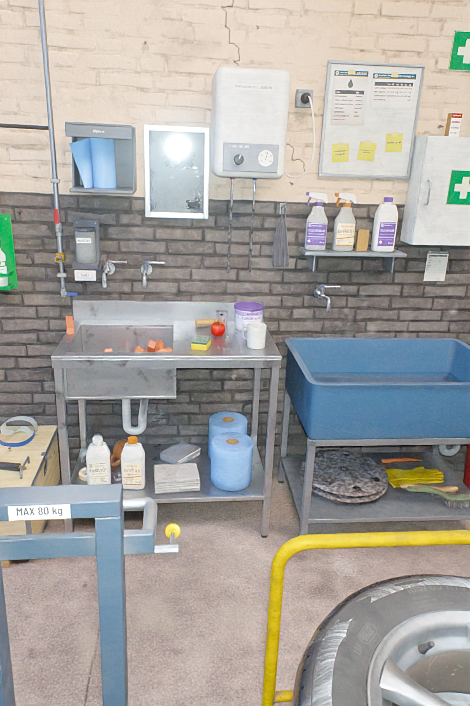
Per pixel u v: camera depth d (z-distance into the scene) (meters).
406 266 2.728
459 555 2.491
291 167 2.514
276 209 2.570
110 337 2.589
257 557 2.419
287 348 2.805
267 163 2.231
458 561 2.454
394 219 2.536
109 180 2.301
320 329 2.788
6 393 2.732
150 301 2.635
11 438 2.570
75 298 2.609
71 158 2.409
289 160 2.504
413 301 2.790
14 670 1.872
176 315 2.664
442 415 2.313
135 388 2.271
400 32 2.382
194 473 2.506
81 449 2.791
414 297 2.787
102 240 2.536
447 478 2.784
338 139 2.483
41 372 2.711
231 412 2.797
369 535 1.119
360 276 2.717
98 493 0.881
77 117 2.359
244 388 2.853
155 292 2.641
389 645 0.919
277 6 2.301
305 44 2.358
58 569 2.311
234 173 2.240
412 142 2.516
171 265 2.605
